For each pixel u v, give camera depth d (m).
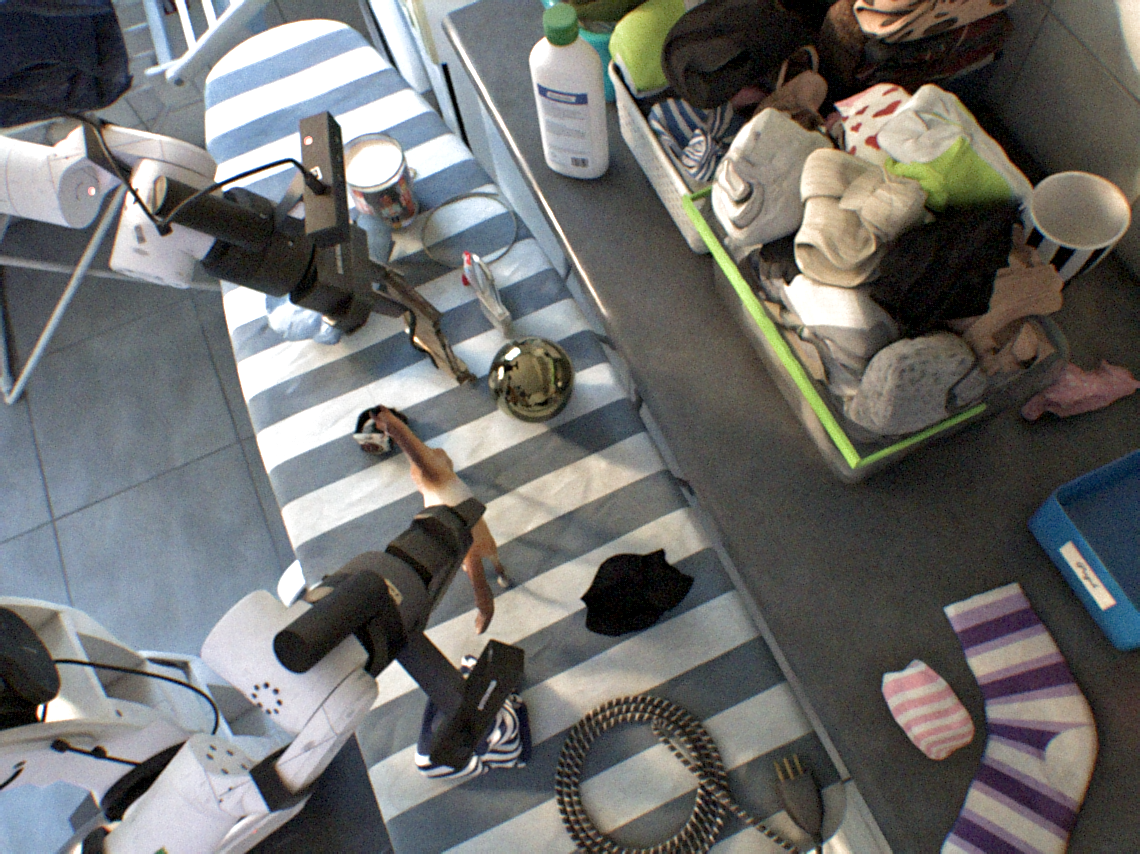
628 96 1.050
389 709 0.965
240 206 0.829
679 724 0.928
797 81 0.923
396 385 1.120
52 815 1.772
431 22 1.440
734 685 0.944
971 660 0.877
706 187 0.994
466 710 0.742
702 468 0.983
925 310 0.747
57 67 1.528
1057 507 0.853
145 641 1.893
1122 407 0.970
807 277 0.811
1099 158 1.011
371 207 1.163
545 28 0.964
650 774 0.917
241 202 0.862
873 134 0.885
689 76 0.931
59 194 0.820
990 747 0.845
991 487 0.948
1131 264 1.031
